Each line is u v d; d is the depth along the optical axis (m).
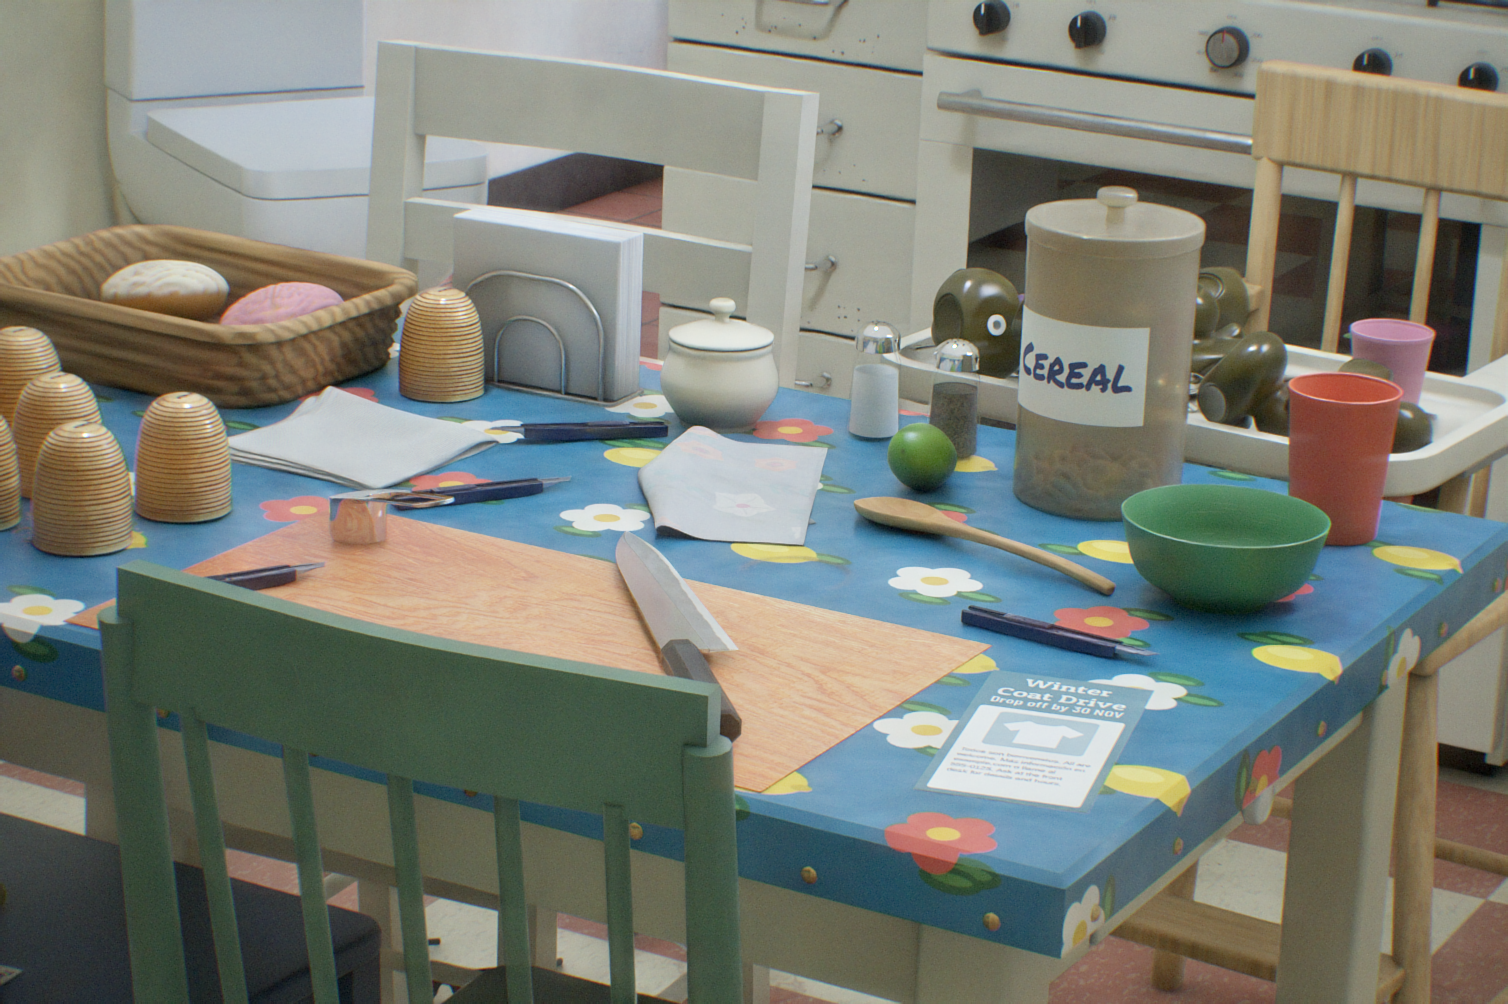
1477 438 2.772
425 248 3.211
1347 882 2.612
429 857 2.253
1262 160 3.296
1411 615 2.416
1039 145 4.234
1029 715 2.194
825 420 2.780
